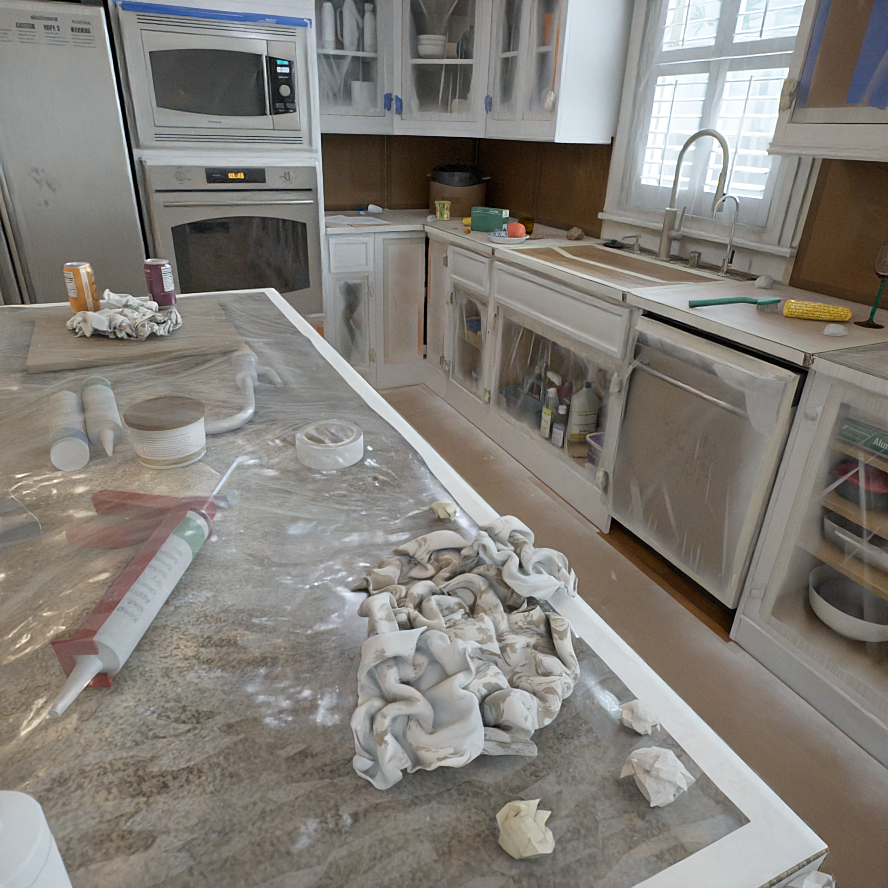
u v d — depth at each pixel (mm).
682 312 1890
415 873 447
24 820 254
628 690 600
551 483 2752
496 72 3136
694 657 1889
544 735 553
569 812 491
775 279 2293
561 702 585
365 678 539
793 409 1638
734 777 521
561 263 2512
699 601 2120
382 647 537
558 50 2678
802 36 1754
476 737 504
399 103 3341
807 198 2145
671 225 2575
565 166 3251
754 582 1851
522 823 456
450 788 506
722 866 457
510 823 460
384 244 3399
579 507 2592
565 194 3278
